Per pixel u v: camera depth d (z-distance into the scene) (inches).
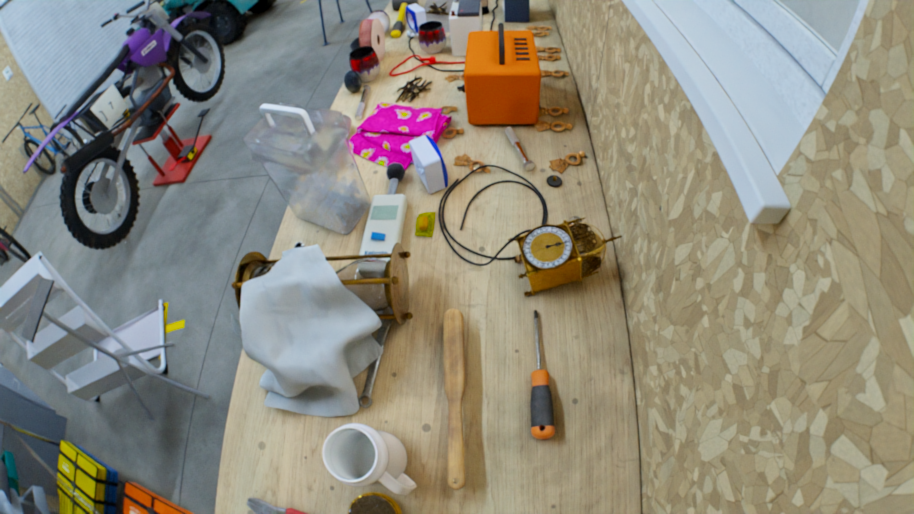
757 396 9.11
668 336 16.63
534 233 23.23
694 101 11.57
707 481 10.90
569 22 38.03
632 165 22.07
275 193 79.99
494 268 25.65
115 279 68.91
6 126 75.76
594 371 21.26
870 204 5.17
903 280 4.15
